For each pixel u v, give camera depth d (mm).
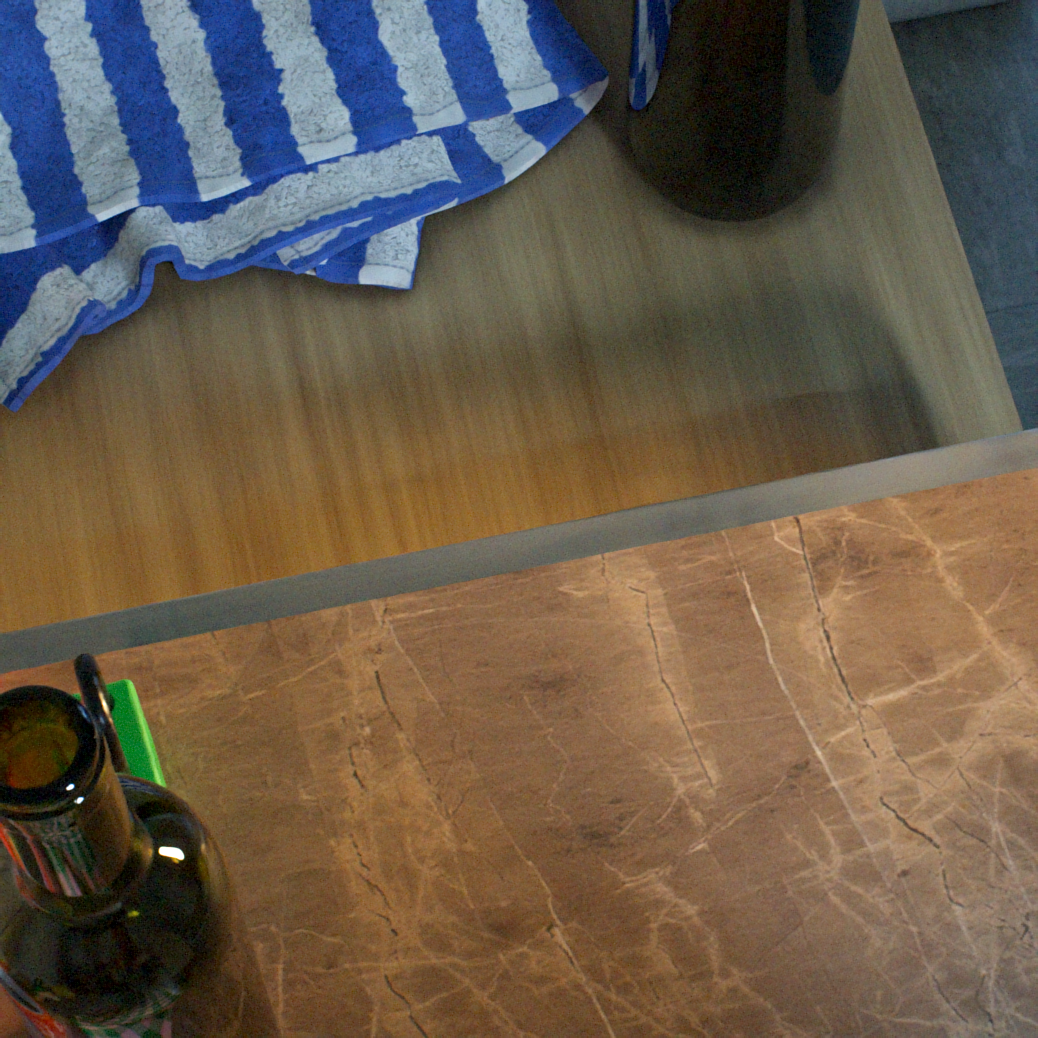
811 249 993
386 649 845
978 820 819
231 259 978
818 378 972
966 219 1498
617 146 1013
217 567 944
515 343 979
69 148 991
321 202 972
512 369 974
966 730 831
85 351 979
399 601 851
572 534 861
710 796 824
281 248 975
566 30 1014
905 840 817
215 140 986
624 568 855
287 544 947
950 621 846
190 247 983
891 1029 793
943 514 862
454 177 983
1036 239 1492
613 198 1003
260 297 988
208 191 981
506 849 817
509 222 1000
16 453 963
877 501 864
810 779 825
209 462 960
